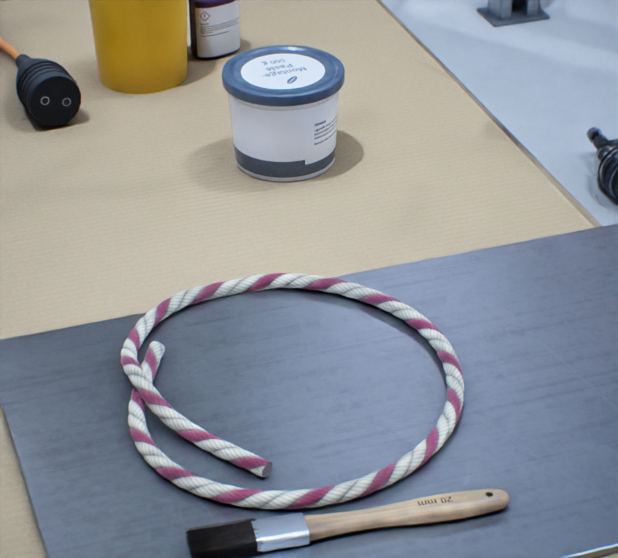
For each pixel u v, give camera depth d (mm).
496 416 1050
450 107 1440
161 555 942
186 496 987
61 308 1175
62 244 1251
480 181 1326
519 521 963
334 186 1322
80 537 957
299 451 1022
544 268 1200
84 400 1071
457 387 1058
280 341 1125
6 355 1116
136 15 1428
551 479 995
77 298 1186
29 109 1400
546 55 3621
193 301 1162
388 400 1066
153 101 1459
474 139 1388
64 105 1408
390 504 964
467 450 1021
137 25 1434
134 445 1030
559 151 3238
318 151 1323
